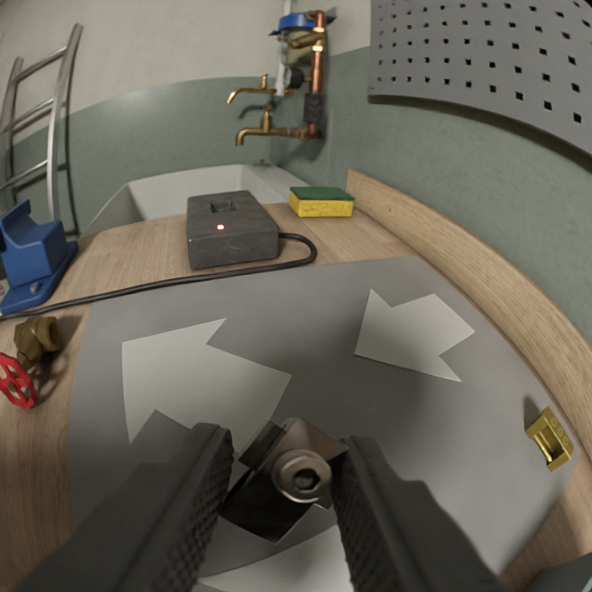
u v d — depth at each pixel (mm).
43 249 227
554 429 105
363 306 259
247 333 222
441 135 276
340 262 327
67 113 512
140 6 305
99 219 543
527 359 203
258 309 247
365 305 260
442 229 314
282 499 60
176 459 52
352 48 353
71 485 90
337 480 71
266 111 527
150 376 177
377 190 428
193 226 290
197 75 673
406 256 352
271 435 88
